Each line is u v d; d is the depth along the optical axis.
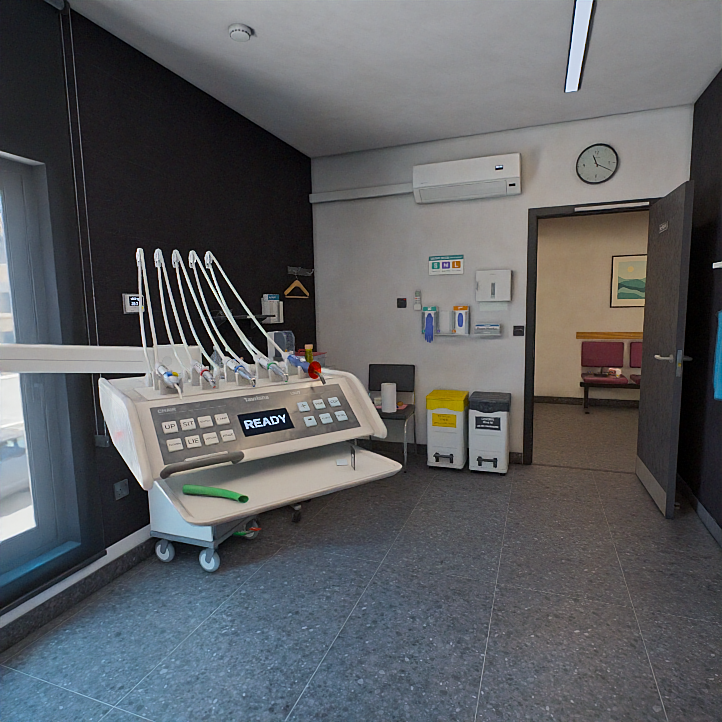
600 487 3.551
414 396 4.272
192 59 2.645
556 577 2.404
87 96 2.264
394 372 4.302
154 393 0.933
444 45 2.553
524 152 3.805
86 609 2.222
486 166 3.725
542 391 6.527
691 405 3.270
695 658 1.845
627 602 2.194
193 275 2.984
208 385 0.964
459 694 1.697
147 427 0.832
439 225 4.108
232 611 2.186
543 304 6.391
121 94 2.445
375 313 4.407
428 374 4.299
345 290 4.485
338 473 0.893
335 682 1.762
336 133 3.825
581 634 1.990
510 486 3.604
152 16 2.250
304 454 1.012
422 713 1.621
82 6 2.165
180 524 2.503
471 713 1.617
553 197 3.770
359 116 3.490
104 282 2.376
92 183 2.300
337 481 0.852
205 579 2.448
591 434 4.962
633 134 3.532
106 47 2.355
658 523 2.962
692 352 3.278
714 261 2.905
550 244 6.274
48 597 2.141
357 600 2.249
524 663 1.837
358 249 4.392
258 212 3.650
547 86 3.064
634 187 3.569
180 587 2.382
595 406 6.270
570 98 3.252
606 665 1.818
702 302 3.101
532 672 1.791
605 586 2.320
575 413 5.902
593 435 4.924
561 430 5.138
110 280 2.409
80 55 2.224
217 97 3.128
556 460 4.173
